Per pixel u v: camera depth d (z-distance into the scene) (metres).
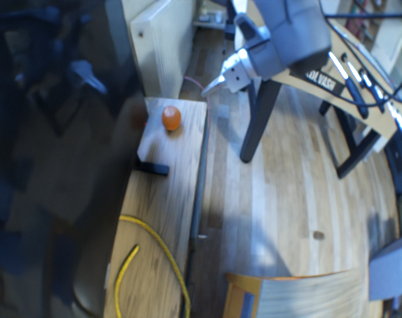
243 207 0.933
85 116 0.182
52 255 0.114
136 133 0.364
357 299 0.190
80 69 0.153
